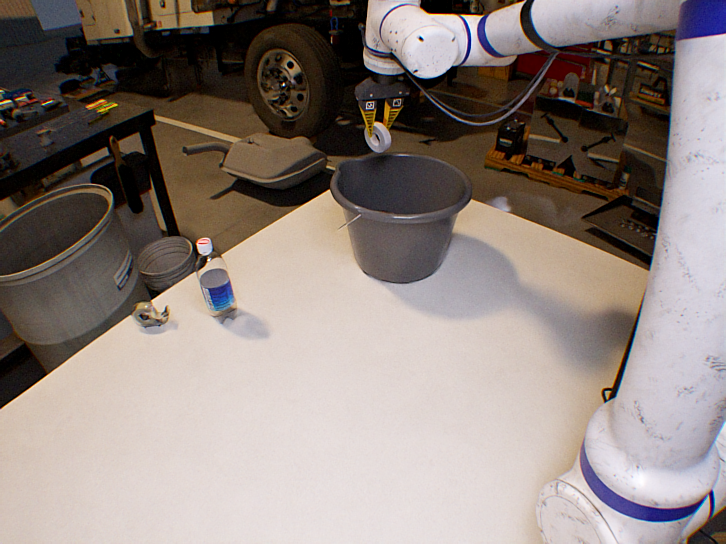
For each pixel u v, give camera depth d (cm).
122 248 136.0
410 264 102.4
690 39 20.9
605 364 87.2
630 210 279.8
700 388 27.1
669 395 29.3
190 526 60.8
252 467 70.6
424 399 82.4
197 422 77.4
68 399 78.7
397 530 62.0
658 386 30.1
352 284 109.3
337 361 90.0
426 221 90.0
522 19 53.2
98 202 146.2
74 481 64.3
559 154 314.0
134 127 174.4
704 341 25.8
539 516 47.5
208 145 289.3
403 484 68.5
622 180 294.9
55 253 152.7
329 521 63.3
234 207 296.5
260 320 99.3
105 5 429.3
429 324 98.3
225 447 73.5
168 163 363.8
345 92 519.4
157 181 201.4
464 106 477.1
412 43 61.6
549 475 68.1
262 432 76.4
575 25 45.4
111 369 86.3
